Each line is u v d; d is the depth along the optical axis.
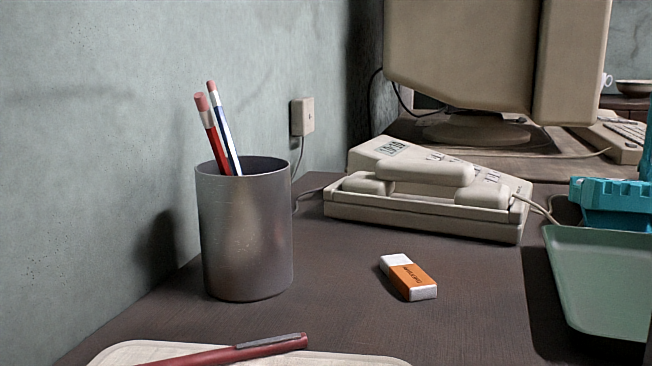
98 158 0.321
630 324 0.319
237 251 0.345
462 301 0.356
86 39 0.305
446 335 0.314
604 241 0.434
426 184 0.541
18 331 0.269
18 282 0.267
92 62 0.311
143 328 0.325
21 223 0.267
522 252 0.442
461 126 0.999
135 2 0.348
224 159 0.327
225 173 0.334
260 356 0.285
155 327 0.326
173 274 0.404
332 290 0.375
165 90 0.389
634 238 0.427
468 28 0.859
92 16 0.309
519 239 0.450
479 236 0.464
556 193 0.625
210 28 0.452
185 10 0.410
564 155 0.853
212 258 0.353
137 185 0.362
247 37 0.530
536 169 0.754
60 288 0.296
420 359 0.289
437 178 0.485
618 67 2.119
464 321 0.330
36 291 0.279
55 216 0.290
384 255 0.439
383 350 0.298
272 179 0.342
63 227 0.296
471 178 0.478
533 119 0.854
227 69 0.489
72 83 0.296
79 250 0.310
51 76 0.281
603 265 0.407
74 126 0.300
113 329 0.324
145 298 0.365
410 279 0.365
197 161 0.443
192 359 0.272
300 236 0.486
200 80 0.440
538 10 0.830
